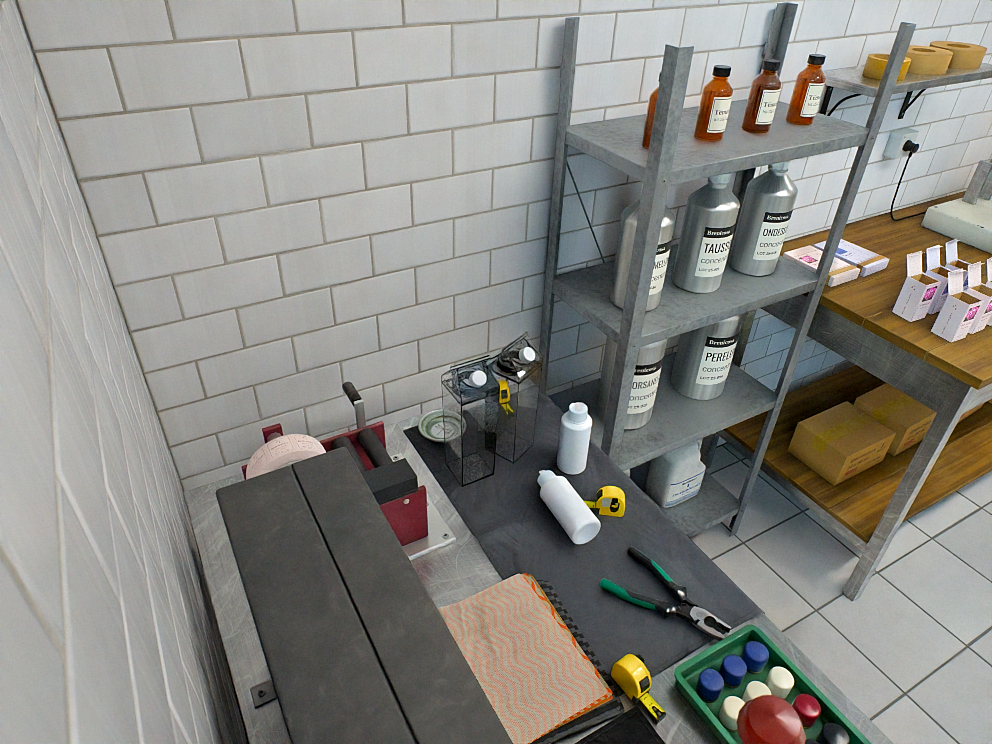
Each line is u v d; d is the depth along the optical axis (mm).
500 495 1239
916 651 1988
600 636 1010
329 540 723
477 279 1650
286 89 1208
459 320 1690
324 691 588
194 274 1300
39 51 1011
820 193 2160
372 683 595
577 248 1761
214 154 1205
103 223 1174
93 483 383
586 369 2038
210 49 1118
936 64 1828
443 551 1135
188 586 848
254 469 992
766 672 967
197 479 1549
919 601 2129
